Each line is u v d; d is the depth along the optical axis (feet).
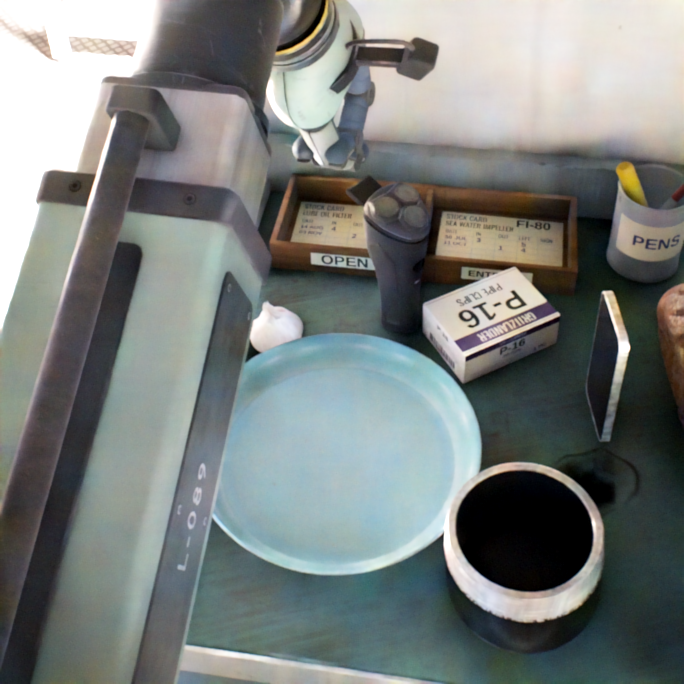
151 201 1.438
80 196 1.454
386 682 2.500
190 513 1.388
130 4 10.135
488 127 3.681
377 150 3.722
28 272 1.422
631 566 2.698
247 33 1.626
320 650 2.547
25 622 1.224
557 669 2.496
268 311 3.218
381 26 3.495
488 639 2.462
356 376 3.185
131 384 1.339
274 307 3.230
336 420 3.056
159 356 1.351
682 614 2.594
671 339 3.004
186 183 1.449
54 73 10.106
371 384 3.159
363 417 3.062
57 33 10.013
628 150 3.645
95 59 10.284
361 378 3.178
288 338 3.203
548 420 3.064
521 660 2.515
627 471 2.921
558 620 2.369
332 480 2.896
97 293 1.310
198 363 1.364
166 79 1.541
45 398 1.245
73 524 1.274
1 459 1.318
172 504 1.317
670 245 3.400
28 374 1.361
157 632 1.302
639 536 2.764
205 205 1.426
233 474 2.923
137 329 1.370
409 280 3.181
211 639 2.576
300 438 3.009
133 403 1.329
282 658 2.540
